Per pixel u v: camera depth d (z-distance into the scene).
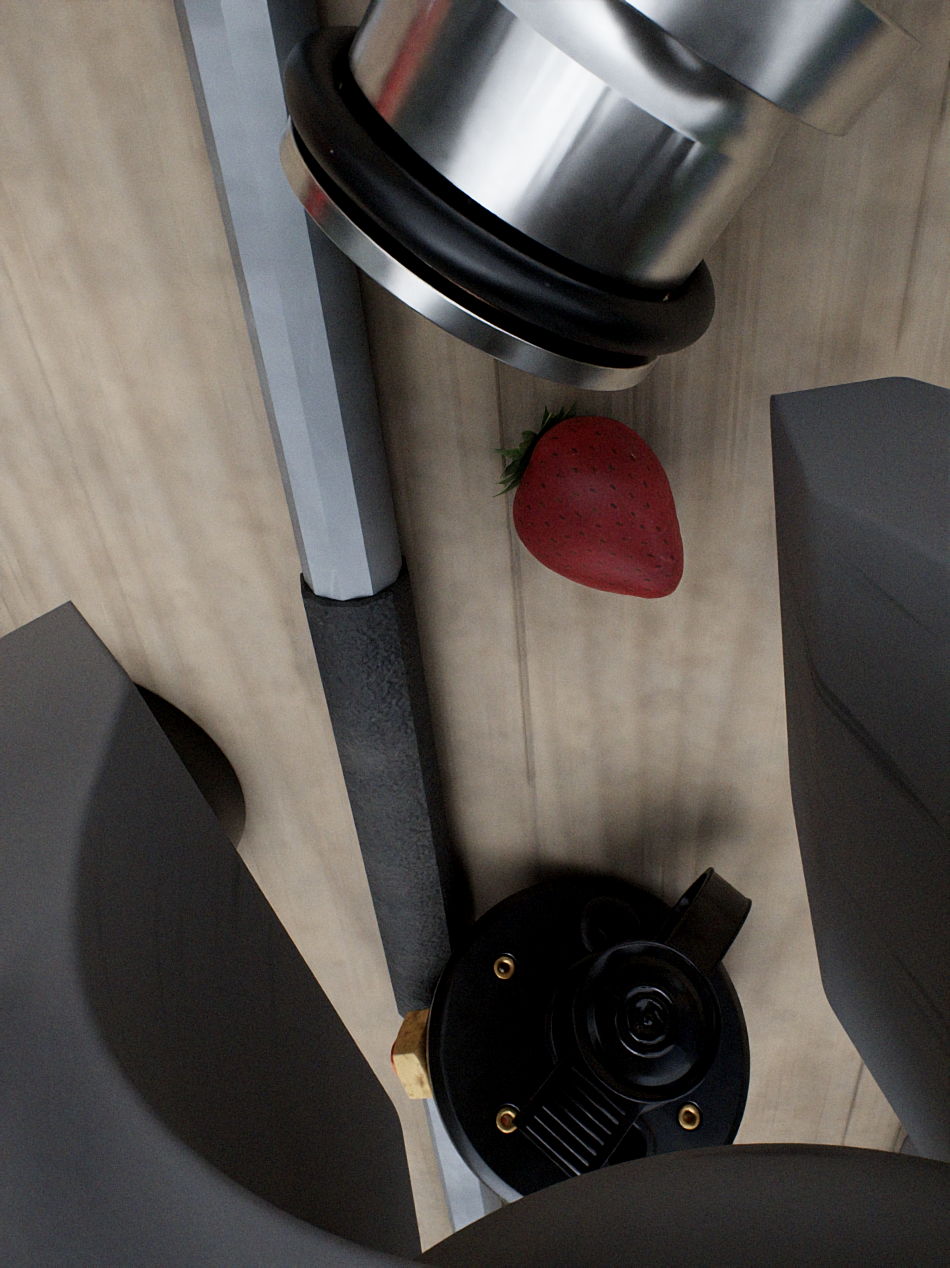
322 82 0.097
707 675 0.185
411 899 0.207
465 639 0.186
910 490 0.072
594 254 0.098
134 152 0.140
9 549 0.185
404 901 0.208
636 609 0.178
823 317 0.144
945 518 0.067
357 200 0.094
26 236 0.149
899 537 0.067
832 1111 0.270
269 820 0.223
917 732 0.074
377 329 0.152
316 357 0.140
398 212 0.092
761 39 0.082
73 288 0.153
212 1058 0.068
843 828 0.095
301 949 0.252
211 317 0.154
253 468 0.169
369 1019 0.268
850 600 0.076
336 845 0.226
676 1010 0.175
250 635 0.191
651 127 0.090
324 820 0.221
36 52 0.134
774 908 0.222
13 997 0.051
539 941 0.210
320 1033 0.098
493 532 0.172
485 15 0.087
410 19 0.092
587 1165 0.162
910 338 0.144
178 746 0.201
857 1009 0.111
